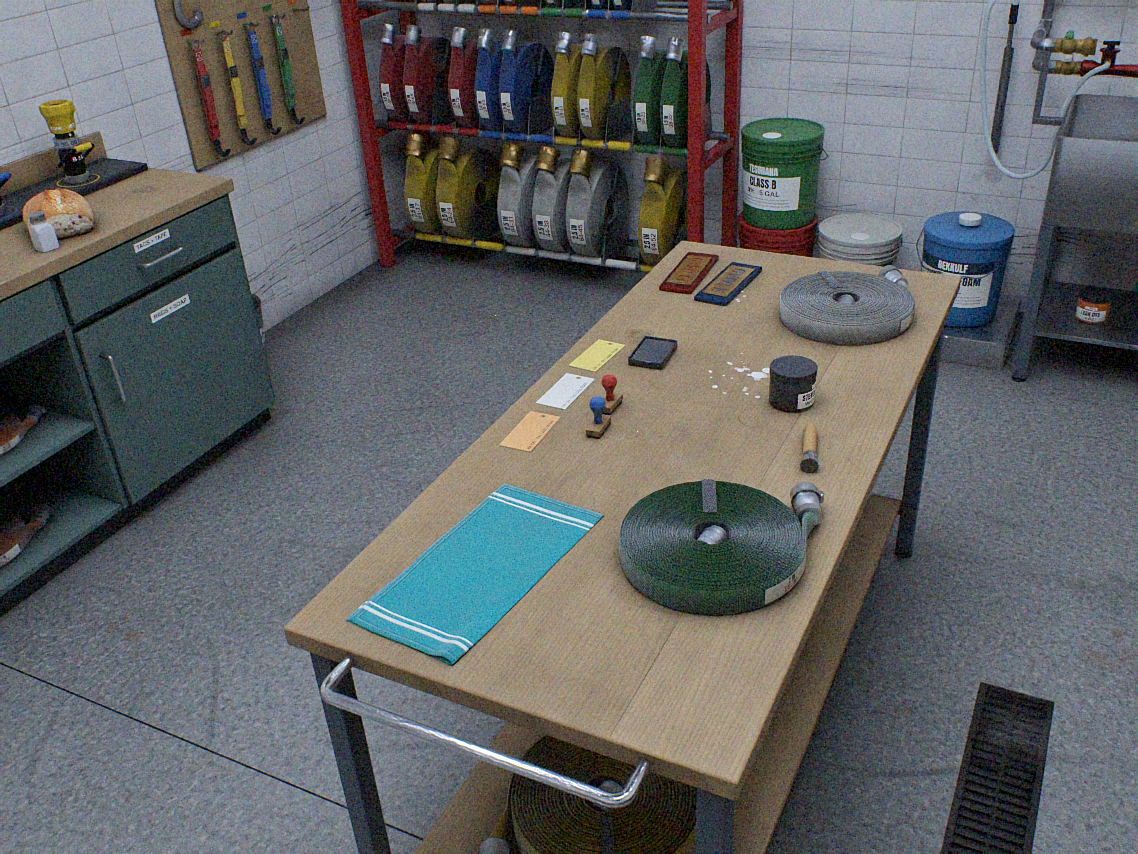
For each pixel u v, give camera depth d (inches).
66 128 122.29
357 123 179.36
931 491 122.90
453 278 182.98
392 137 188.75
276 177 164.34
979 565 111.32
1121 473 123.93
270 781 91.97
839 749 91.65
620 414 80.13
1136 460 126.00
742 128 156.39
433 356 158.49
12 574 112.49
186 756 94.88
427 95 172.49
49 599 114.69
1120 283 152.24
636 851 72.83
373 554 67.13
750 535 66.26
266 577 115.93
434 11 163.51
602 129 161.65
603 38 169.08
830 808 86.55
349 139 178.28
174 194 122.89
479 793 80.96
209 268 126.79
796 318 89.06
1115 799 85.83
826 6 151.71
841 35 152.72
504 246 179.19
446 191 176.30
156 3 137.59
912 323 90.35
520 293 176.17
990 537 115.17
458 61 164.85
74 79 129.55
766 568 61.10
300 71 163.45
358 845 72.26
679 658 57.85
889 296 91.14
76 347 112.74
